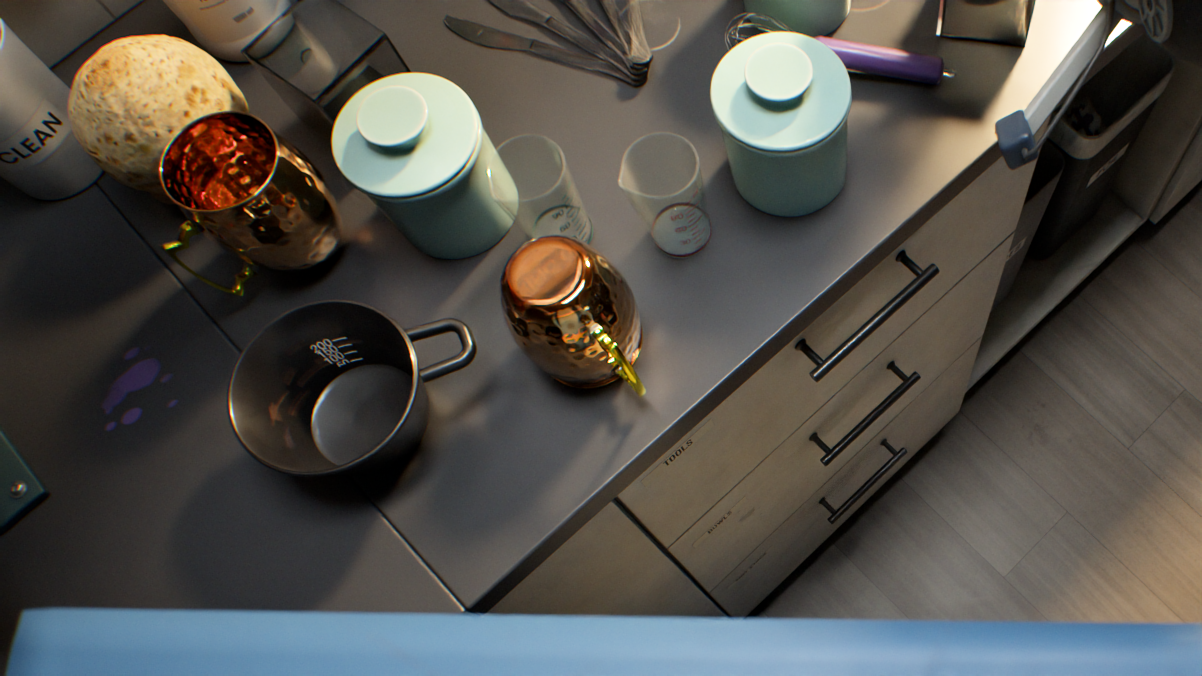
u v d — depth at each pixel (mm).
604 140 693
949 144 705
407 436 588
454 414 630
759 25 707
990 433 1627
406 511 611
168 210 662
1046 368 1665
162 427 619
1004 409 1640
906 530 1574
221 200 624
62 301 640
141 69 580
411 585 598
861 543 1564
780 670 179
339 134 586
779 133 598
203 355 634
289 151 584
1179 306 1710
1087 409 1647
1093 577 1566
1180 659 183
